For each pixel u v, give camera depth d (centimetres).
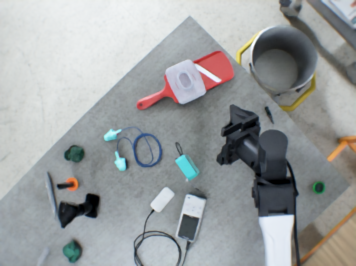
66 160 102.1
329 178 91.3
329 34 179.8
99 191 100.2
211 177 95.9
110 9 198.3
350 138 156.0
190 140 97.3
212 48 97.8
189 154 97.1
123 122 100.3
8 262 103.4
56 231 101.5
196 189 96.3
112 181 99.8
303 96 169.3
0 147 203.8
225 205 95.0
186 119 97.8
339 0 149.3
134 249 97.1
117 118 100.6
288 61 173.4
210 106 97.0
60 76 200.4
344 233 87.7
